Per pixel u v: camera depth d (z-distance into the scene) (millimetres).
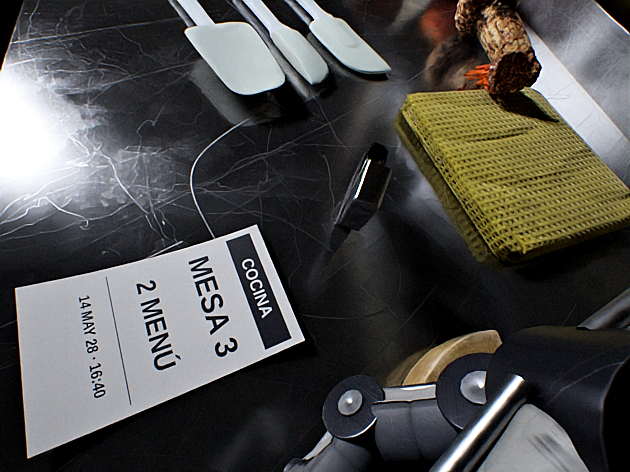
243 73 249
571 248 251
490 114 286
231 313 170
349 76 298
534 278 228
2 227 169
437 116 270
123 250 176
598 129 348
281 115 254
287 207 213
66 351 145
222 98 249
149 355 154
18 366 142
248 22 306
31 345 142
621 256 258
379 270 204
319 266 197
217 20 297
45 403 134
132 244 179
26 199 179
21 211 175
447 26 390
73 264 167
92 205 185
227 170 217
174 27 279
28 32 240
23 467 127
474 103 290
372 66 302
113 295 163
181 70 255
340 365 171
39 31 243
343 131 260
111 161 202
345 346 177
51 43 239
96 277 165
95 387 142
